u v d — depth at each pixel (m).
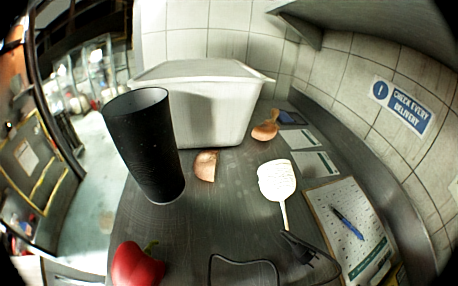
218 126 0.336
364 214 0.217
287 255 0.180
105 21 1.421
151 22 0.424
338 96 0.425
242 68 0.383
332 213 0.235
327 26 0.338
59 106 1.872
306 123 0.556
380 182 0.237
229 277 0.151
